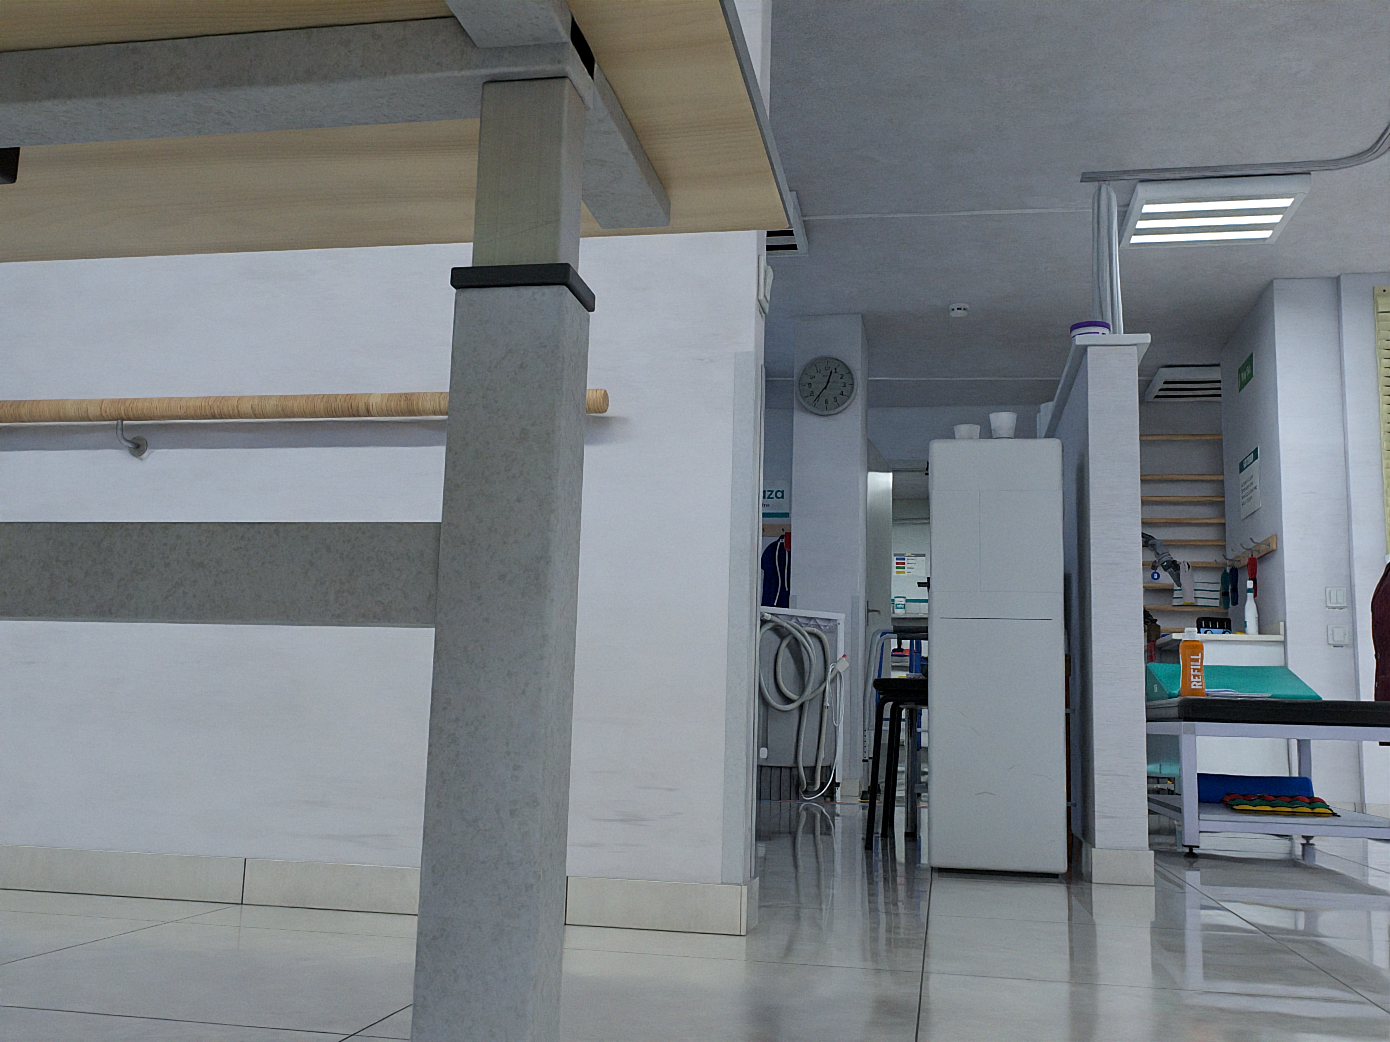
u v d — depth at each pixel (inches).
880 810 214.79
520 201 30.86
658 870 86.92
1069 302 259.33
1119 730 122.52
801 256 238.38
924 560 483.43
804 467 267.54
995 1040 58.45
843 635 245.73
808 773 238.24
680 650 88.93
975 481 129.85
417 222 45.12
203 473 98.02
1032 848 123.50
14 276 103.98
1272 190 196.61
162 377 99.97
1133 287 249.46
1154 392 314.52
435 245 97.23
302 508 96.00
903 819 195.64
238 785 93.61
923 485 460.56
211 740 94.55
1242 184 196.82
